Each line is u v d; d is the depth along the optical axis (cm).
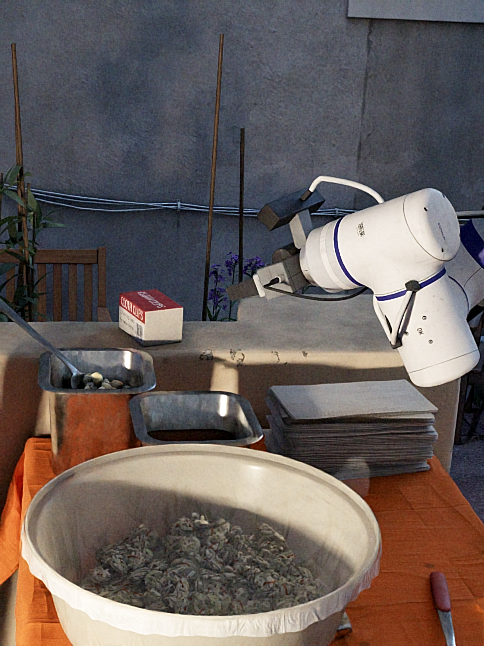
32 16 531.3
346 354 183.5
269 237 586.7
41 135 549.8
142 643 109.4
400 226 148.7
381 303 155.1
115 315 585.9
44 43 536.2
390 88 572.0
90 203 564.6
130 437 160.7
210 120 561.5
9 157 550.4
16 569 174.8
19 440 178.0
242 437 152.3
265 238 586.5
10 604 187.3
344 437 162.1
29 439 174.6
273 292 160.4
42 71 540.2
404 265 151.0
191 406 157.6
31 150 551.3
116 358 171.6
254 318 195.5
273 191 578.9
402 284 151.7
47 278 573.1
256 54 554.9
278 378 182.3
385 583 142.6
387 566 146.5
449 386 188.5
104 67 544.6
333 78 565.4
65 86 544.3
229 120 563.2
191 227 577.8
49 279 573.4
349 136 576.6
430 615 136.5
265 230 585.1
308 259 158.4
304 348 183.2
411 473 172.2
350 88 568.6
